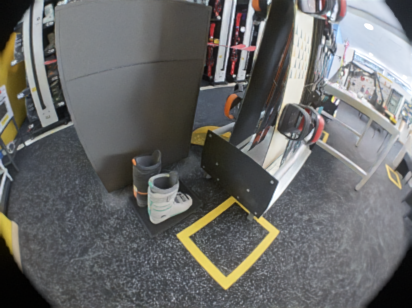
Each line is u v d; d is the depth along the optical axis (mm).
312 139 524
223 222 845
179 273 579
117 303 369
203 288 528
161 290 489
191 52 667
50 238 481
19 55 571
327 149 1260
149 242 686
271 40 531
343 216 859
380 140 2422
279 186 938
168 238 726
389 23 753
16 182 617
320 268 568
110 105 565
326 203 974
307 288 482
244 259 666
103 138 633
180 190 992
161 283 520
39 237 440
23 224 422
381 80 3216
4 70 588
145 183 730
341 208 924
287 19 494
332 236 736
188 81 775
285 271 593
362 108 866
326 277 507
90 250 548
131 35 445
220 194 1008
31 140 1066
